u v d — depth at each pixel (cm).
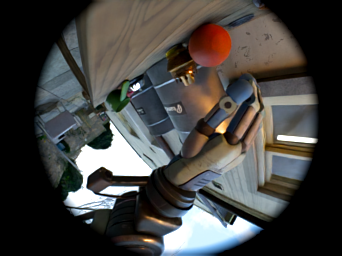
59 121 227.9
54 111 278.1
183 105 33.6
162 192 10.5
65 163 506.6
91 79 11.3
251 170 79.1
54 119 218.8
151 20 6.4
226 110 9.0
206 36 12.0
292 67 31.3
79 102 425.3
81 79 52.0
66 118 243.5
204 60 14.1
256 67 40.5
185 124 37.2
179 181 10.5
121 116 387.7
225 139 8.9
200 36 12.5
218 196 166.5
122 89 30.3
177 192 10.5
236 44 40.4
